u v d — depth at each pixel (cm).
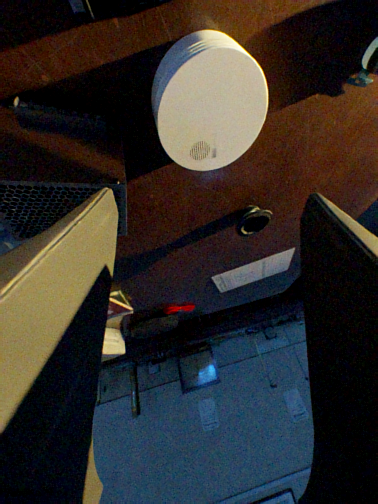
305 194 44.8
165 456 236.0
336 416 5.7
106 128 22.1
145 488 224.4
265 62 22.4
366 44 23.7
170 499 219.8
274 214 48.4
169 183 32.9
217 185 36.0
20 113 18.8
